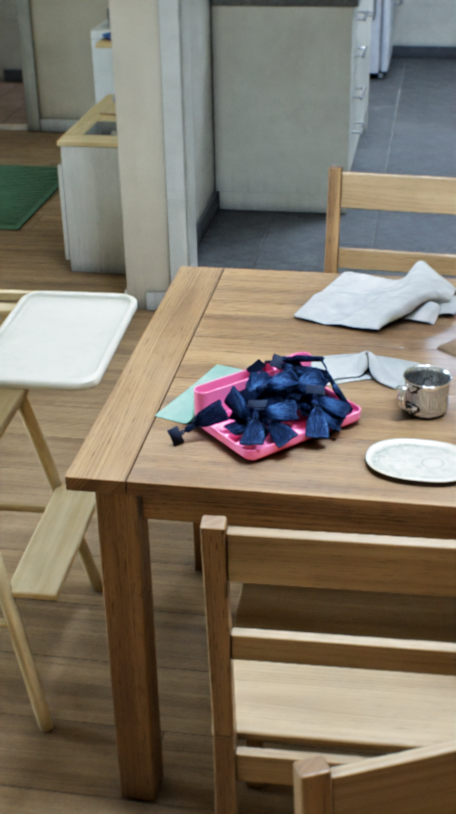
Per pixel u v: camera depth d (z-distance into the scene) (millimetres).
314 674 1871
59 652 2632
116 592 2015
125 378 2154
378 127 6406
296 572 1529
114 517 1941
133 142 4013
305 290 2501
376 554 1493
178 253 4165
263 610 2016
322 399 1944
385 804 1166
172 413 2031
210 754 2351
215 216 5180
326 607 2020
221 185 5207
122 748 2188
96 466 1883
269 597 2047
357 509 1795
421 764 1160
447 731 1755
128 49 3867
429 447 1899
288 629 1970
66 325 2315
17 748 2375
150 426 1996
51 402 3678
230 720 1707
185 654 2618
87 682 2544
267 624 1983
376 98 6965
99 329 2295
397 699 1817
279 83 4953
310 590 2062
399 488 1809
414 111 6688
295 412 1921
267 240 4905
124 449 1928
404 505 1777
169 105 3919
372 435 1953
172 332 2326
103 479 1849
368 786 1152
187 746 2371
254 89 4983
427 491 1800
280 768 1752
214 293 2495
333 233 2881
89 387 2083
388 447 1902
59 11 6147
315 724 1773
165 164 4020
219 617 1587
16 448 3432
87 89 6318
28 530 3059
